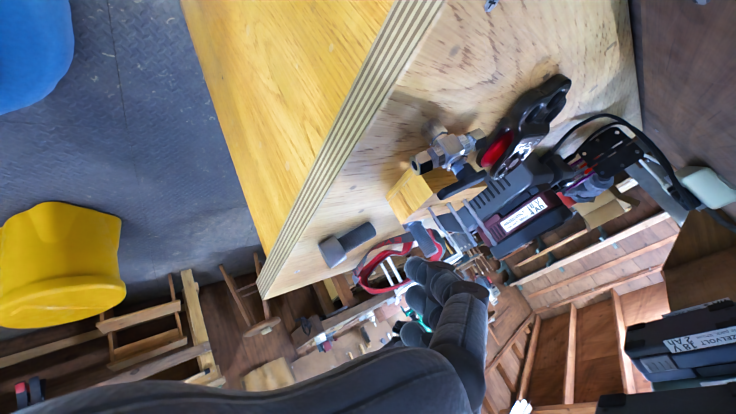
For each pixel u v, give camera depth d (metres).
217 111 0.498
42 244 0.935
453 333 0.080
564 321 4.324
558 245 4.152
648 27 0.147
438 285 0.125
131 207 1.226
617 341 3.262
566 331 4.088
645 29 0.152
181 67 0.848
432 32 0.123
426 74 0.146
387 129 0.173
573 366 3.387
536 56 0.183
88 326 1.819
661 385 0.291
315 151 0.248
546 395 3.342
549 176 0.384
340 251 0.275
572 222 4.241
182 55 0.821
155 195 1.238
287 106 0.279
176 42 0.784
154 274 1.807
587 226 1.972
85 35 0.672
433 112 0.181
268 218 0.366
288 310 2.624
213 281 2.380
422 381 0.057
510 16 0.138
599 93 0.319
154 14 0.706
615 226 3.840
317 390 0.051
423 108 0.172
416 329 0.155
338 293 2.440
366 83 0.156
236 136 0.427
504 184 0.358
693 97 0.183
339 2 0.194
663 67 0.181
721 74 0.126
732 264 0.670
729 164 0.257
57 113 0.781
